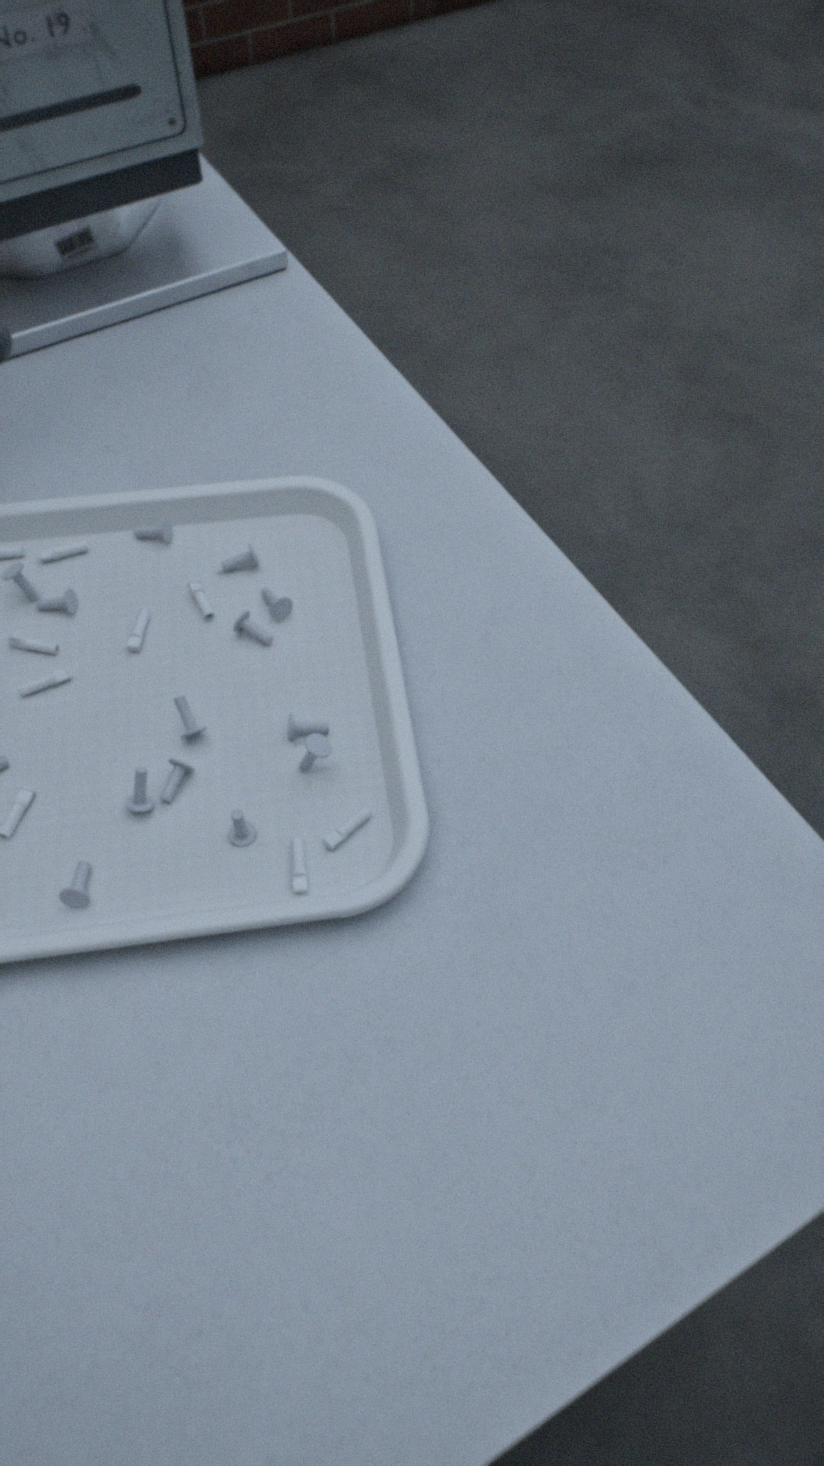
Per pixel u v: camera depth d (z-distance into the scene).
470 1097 0.462
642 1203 0.439
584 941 0.503
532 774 0.556
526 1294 0.419
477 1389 0.401
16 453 0.689
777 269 2.026
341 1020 0.480
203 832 0.531
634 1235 0.432
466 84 2.422
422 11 2.582
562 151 2.261
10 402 0.717
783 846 0.534
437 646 0.603
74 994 0.486
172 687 0.581
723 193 2.175
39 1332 0.410
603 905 0.514
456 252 2.044
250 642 0.600
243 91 2.390
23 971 0.491
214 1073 0.466
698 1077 0.468
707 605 1.546
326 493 0.646
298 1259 0.425
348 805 0.541
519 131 2.306
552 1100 0.462
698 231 2.095
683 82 2.440
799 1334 1.024
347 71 2.449
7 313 0.744
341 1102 0.460
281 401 0.721
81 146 0.680
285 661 0.593
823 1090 0.466
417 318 1.924
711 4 2.673
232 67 2.435
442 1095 0.462
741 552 1.606
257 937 0.502
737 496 1.675
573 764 0.559
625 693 0.586
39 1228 0.430
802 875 0.525
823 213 2.138
